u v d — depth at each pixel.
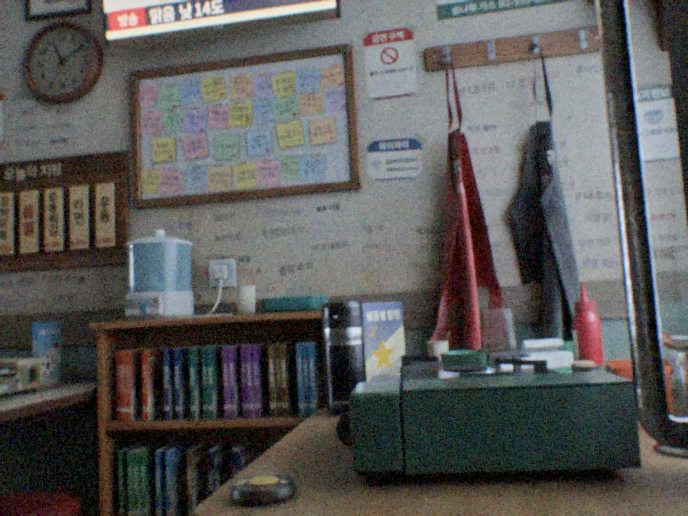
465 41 1.739
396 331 1.368
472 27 1.739
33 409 1.400
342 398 0.996
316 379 1.551
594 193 1.642
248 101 1.829
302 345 1.554
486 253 1.650
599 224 1.632
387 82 1.767
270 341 1.742
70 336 1.863
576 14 1.691
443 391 0.593
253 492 0.552
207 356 1.591
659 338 0.320
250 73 1.836
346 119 1.771
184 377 1.627
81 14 1.965
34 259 1.905
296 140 1.787
